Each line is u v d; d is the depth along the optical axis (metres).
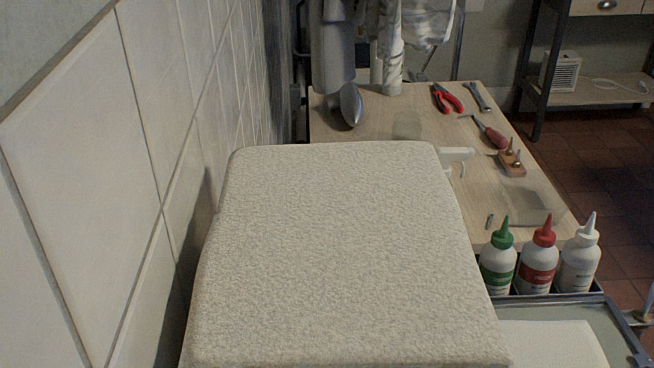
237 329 0.262
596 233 0.898
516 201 1.200
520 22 3.195
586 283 0.929
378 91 1.692
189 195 0.351
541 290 0.933
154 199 0.273
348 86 1.562
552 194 1.220
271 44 1.223
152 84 0.277
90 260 0.192
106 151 0.211
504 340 0.257
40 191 0.159
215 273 0.292
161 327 0.277
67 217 0.176
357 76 2.183
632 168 2.941
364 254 0.299
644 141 3.178
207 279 0.289
